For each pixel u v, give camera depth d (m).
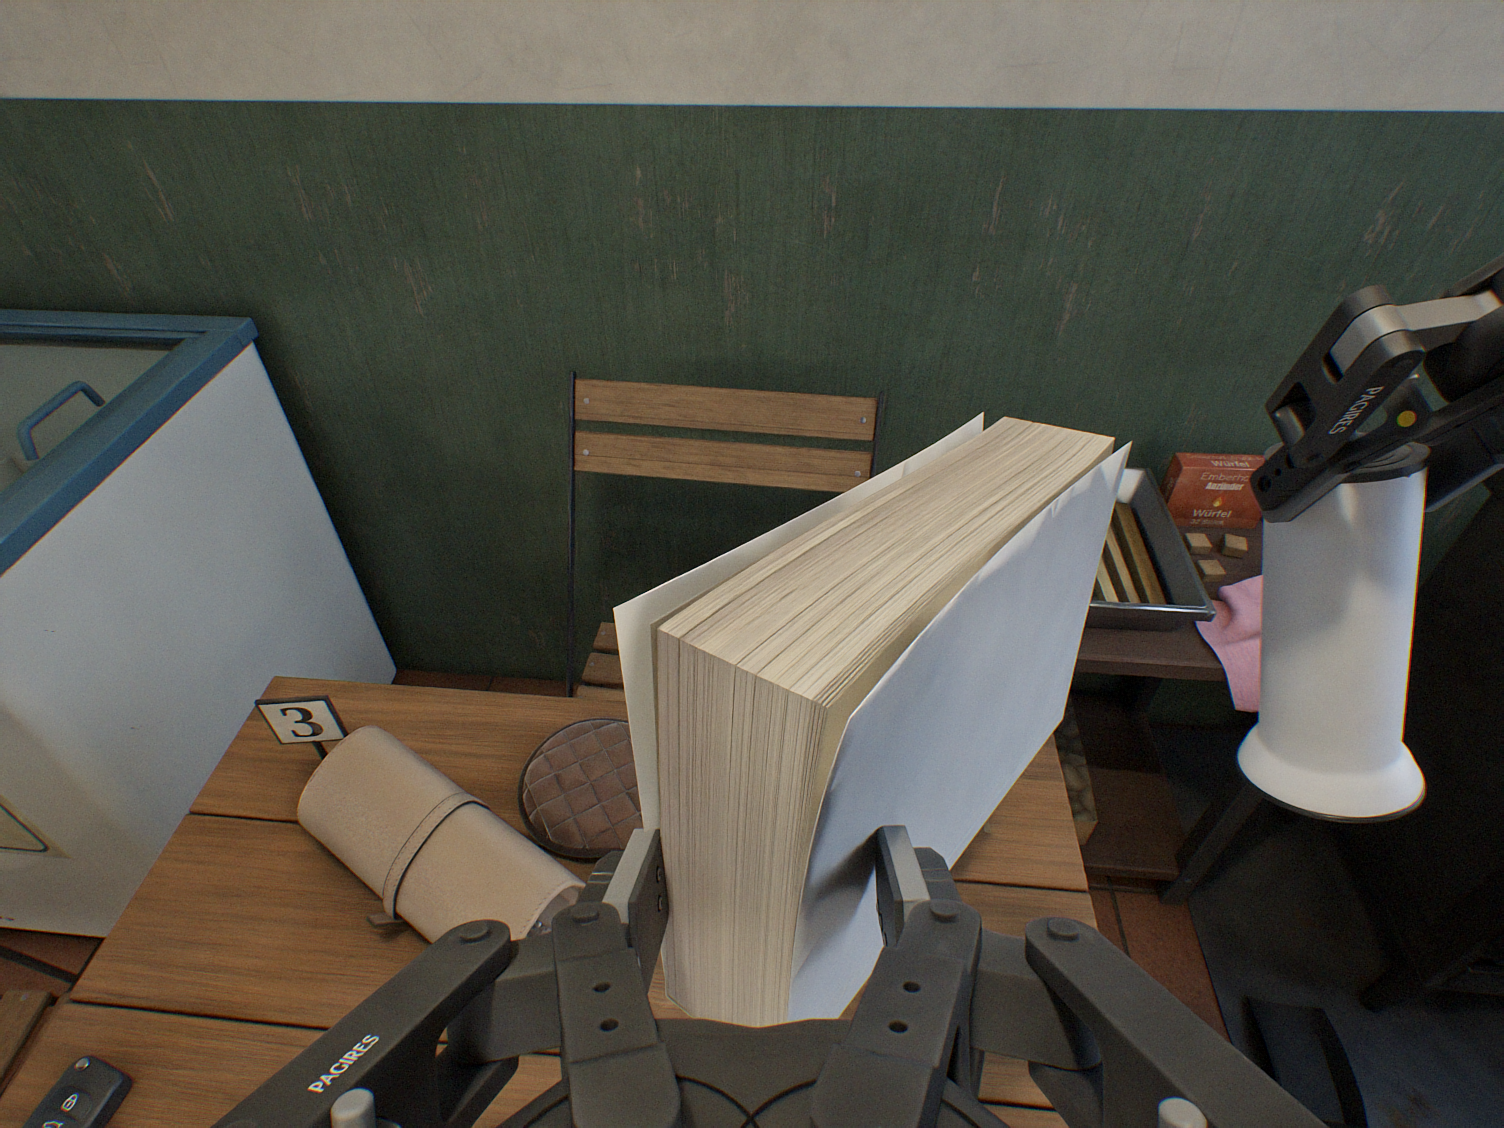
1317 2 0.871
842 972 0.195
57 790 1.006
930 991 0.115
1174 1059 0.107
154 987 0.611
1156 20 0.895
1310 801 0.351
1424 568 1.344
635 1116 0.091
